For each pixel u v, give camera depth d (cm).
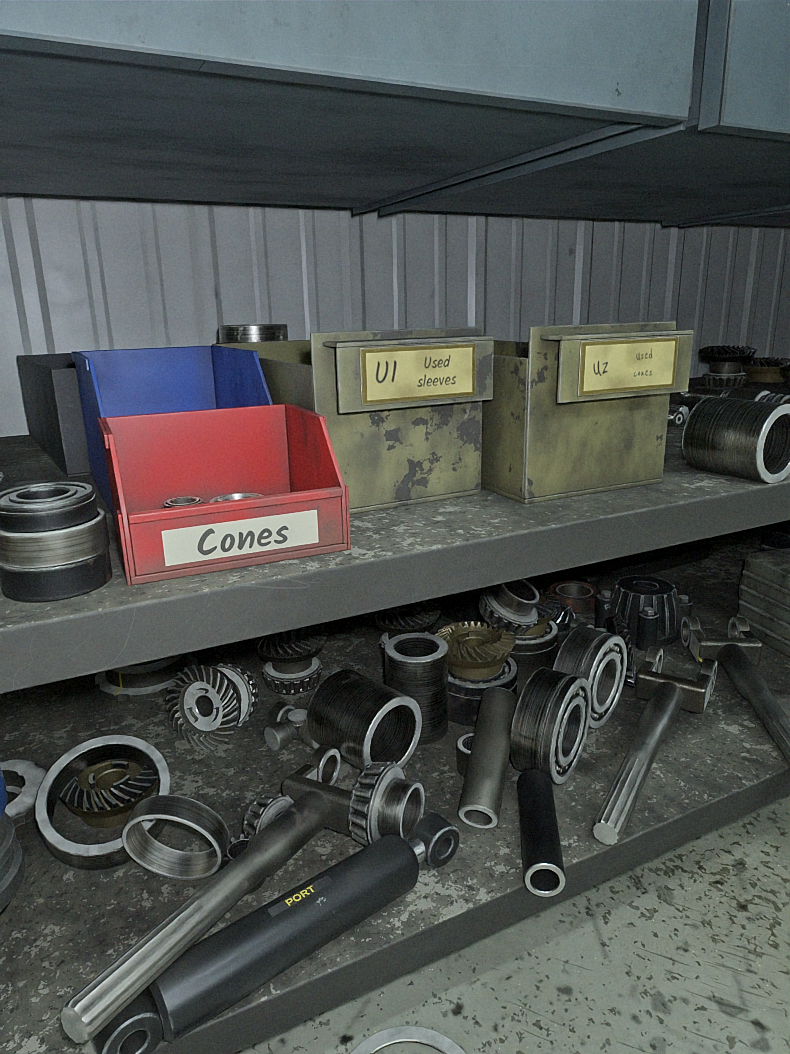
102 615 36.7
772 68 47.9
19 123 46.2
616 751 73.8
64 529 37.4
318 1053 54.5
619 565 116.4
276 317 107.0
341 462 51.2
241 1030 47.8
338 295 110.4
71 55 32.2
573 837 62.0
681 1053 53.9
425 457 54.4
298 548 43.4
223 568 41.8
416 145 55.1
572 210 95.5
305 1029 56.3
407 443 53.3
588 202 88.3
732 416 58.7
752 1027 55.7
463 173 68.2
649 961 61.5
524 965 61.4
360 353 47.0
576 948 62.9
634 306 137.1
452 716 79.3
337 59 35.4
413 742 72.4
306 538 43.4
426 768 71.8
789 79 48.8
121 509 38.7
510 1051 54.3
